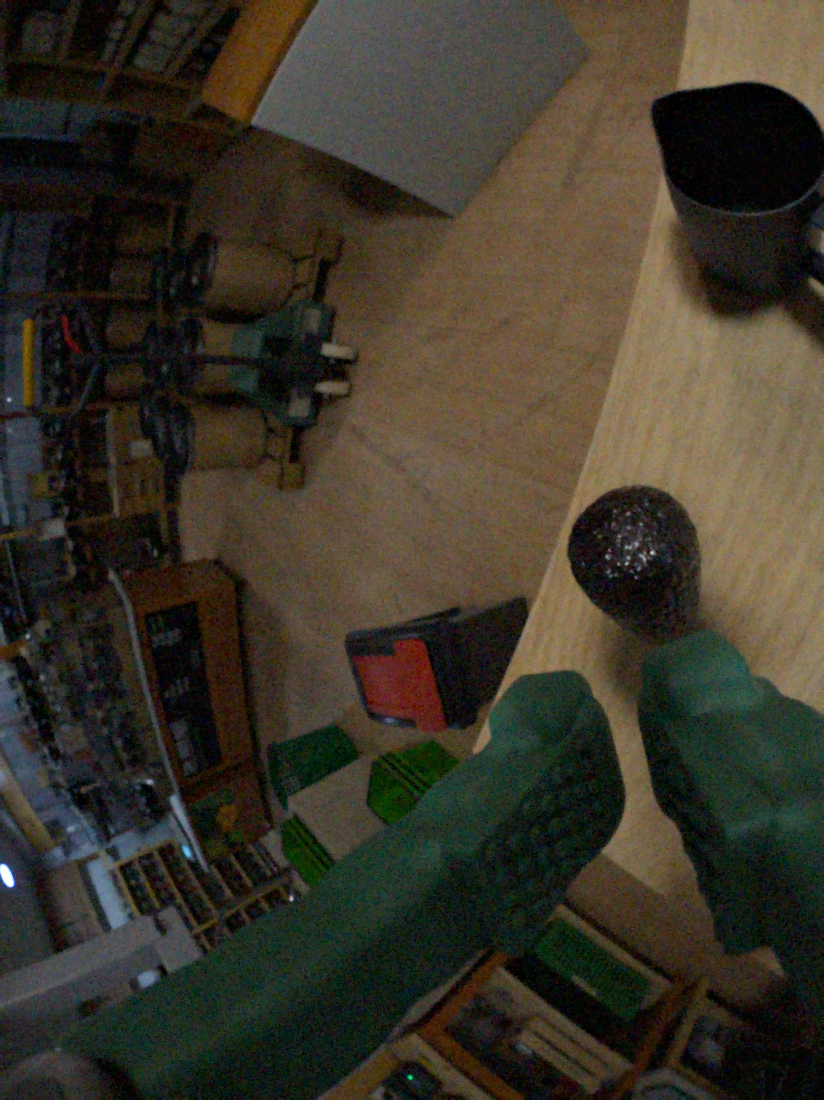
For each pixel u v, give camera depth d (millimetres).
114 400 3196
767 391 173
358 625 1979
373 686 1143
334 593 2059
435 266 1247
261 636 2798
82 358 863
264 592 2611
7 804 3012
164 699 2594
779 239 102
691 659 54
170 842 4100
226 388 1658
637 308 209
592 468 258
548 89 739
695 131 106
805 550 178
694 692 51
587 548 202
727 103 82
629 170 744
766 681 52
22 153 1594
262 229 1891
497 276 1112
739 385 183
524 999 1066
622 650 270
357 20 440
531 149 886
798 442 168
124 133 1690
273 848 4155
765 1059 721
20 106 1050
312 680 2422
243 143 1880
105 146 1786
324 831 1644
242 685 3036
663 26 450
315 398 1769
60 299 736
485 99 740
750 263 126
